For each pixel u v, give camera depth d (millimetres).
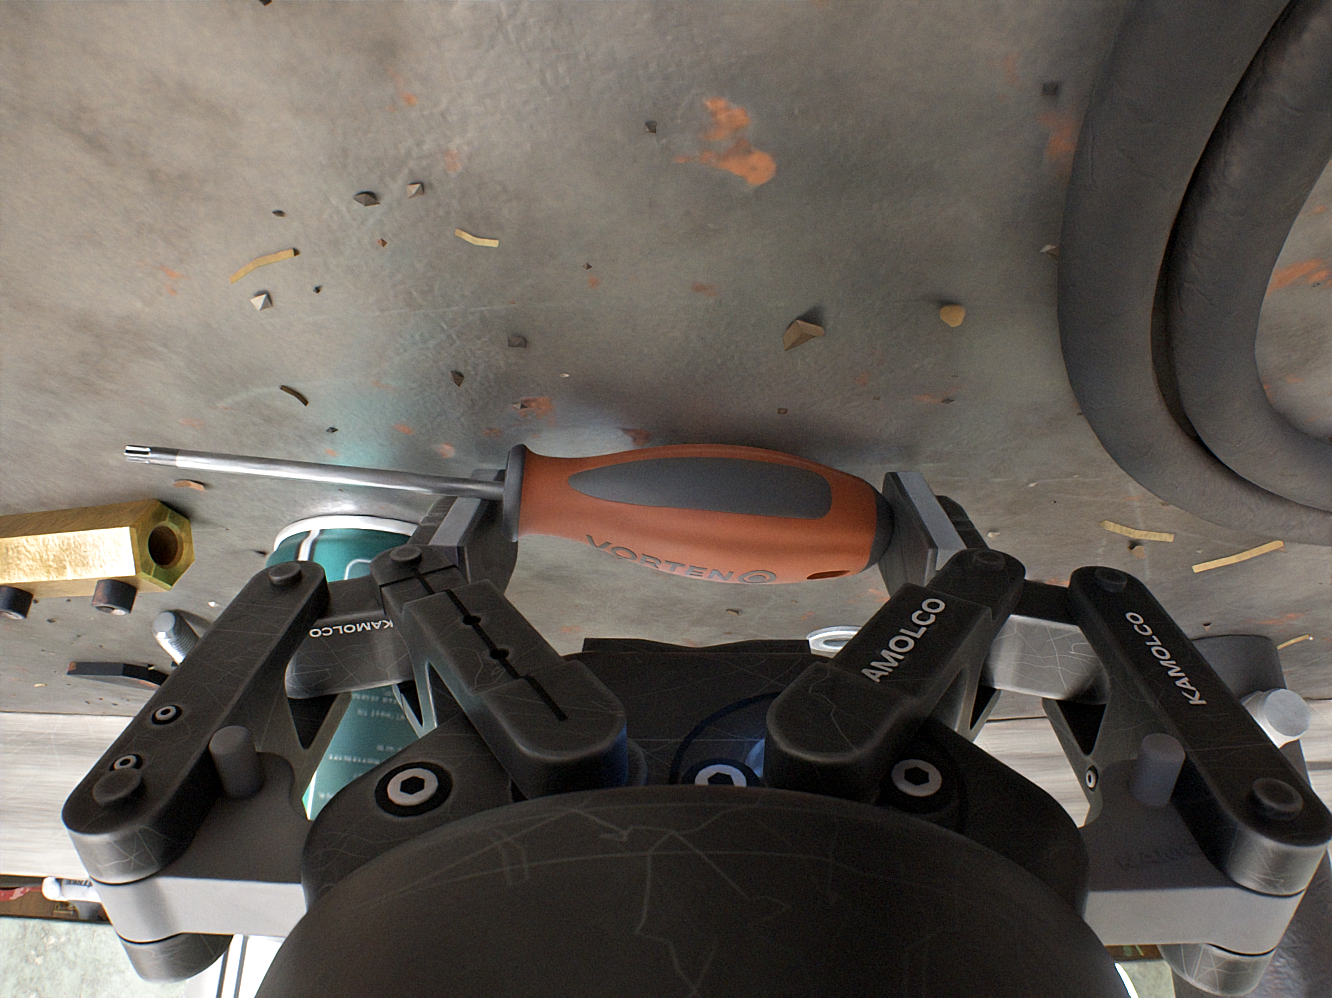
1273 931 80
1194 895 80
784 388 147
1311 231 106
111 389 147
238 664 104
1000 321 128
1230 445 136
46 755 482
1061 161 98
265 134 95
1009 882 51
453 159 100
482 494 153
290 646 113
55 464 175
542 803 52
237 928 84
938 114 93
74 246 112
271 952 154
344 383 146
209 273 118
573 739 82
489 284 122
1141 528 201
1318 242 108
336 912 51
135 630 303
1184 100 74
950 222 109
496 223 111
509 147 99
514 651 100
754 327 132
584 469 153
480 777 88
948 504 163
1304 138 77
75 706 471
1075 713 125
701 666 107
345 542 194
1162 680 101
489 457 171
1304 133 77
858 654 99
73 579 188
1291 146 79
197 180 102
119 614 191
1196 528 201
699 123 96
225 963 154
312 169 101
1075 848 79
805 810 50
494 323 131
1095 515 194
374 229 111
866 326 131
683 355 139
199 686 99
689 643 295
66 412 155
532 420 158
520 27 84
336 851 78
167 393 149
